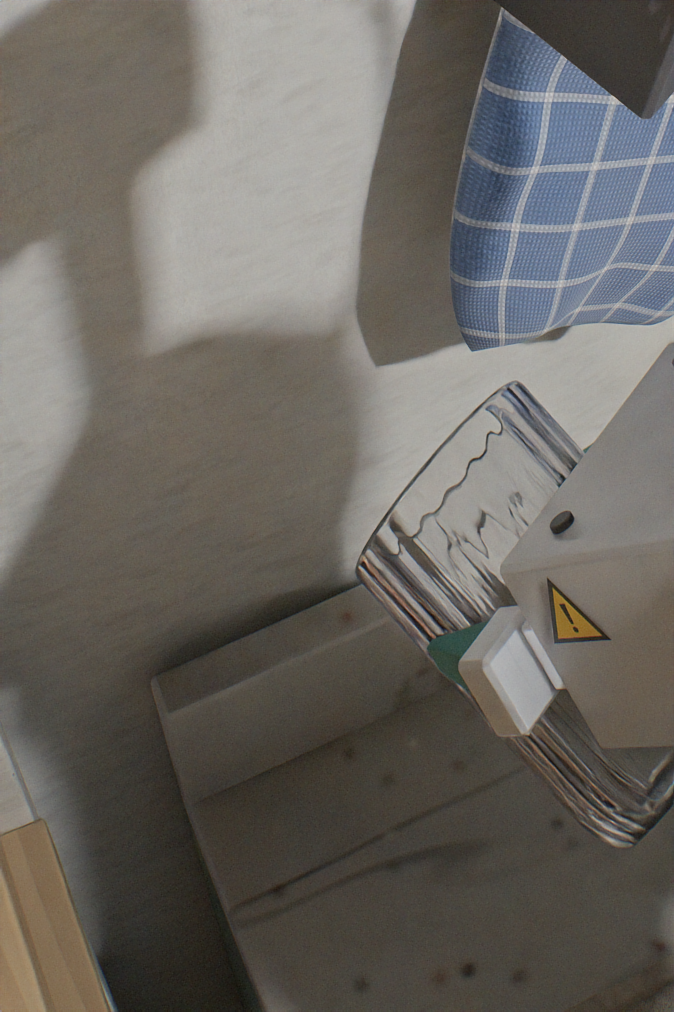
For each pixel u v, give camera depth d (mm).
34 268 620
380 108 652
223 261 659
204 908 919
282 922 762
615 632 421
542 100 604
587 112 613
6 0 553
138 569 736
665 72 349
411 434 766
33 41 567
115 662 765
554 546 429
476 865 778
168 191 628
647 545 402
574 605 425
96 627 745
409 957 751
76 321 643
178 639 775
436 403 762
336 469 757
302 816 794
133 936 905
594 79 359
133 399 678
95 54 581
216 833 789
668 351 486
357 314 708
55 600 724
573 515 437
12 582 706
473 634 462
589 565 415
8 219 602
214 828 790
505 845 784
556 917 762
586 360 792
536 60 595
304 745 808
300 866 779
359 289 700
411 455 774
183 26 591
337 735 815
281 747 800
